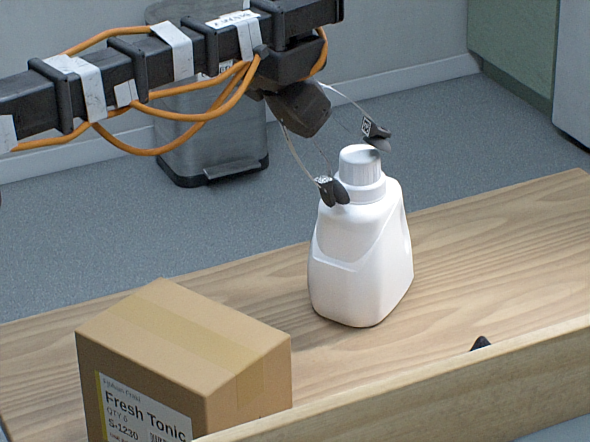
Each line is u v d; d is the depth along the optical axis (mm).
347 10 4047
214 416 1446
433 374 1284
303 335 1821
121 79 1330
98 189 3754
